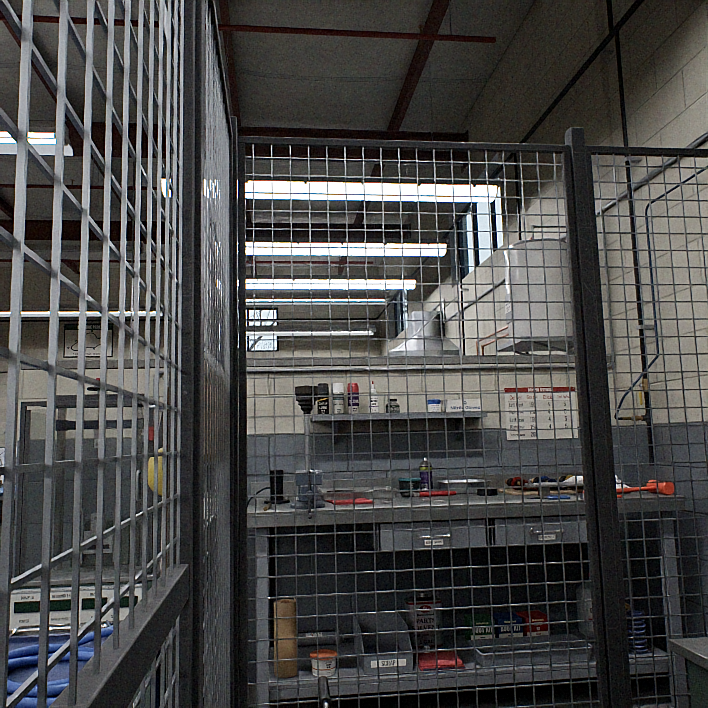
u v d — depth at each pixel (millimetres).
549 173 4528
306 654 3065
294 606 2815
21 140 296
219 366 1340
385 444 3474
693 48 2972
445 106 6198
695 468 2989
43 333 11134
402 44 5209
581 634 3263
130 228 8772
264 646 2647
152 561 616
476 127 6129
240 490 1661
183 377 808
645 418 3222
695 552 2996
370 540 2950
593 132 3903
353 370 3485
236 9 4754
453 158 6392
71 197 375
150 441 2877
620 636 1713
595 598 1728
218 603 1281
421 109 6245
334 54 5271
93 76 431
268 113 6217
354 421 3471
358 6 4698
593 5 3887
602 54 3687
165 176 718
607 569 1732
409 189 4753
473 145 1855
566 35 4245
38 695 313
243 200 1759
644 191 3375
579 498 2903
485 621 3157
